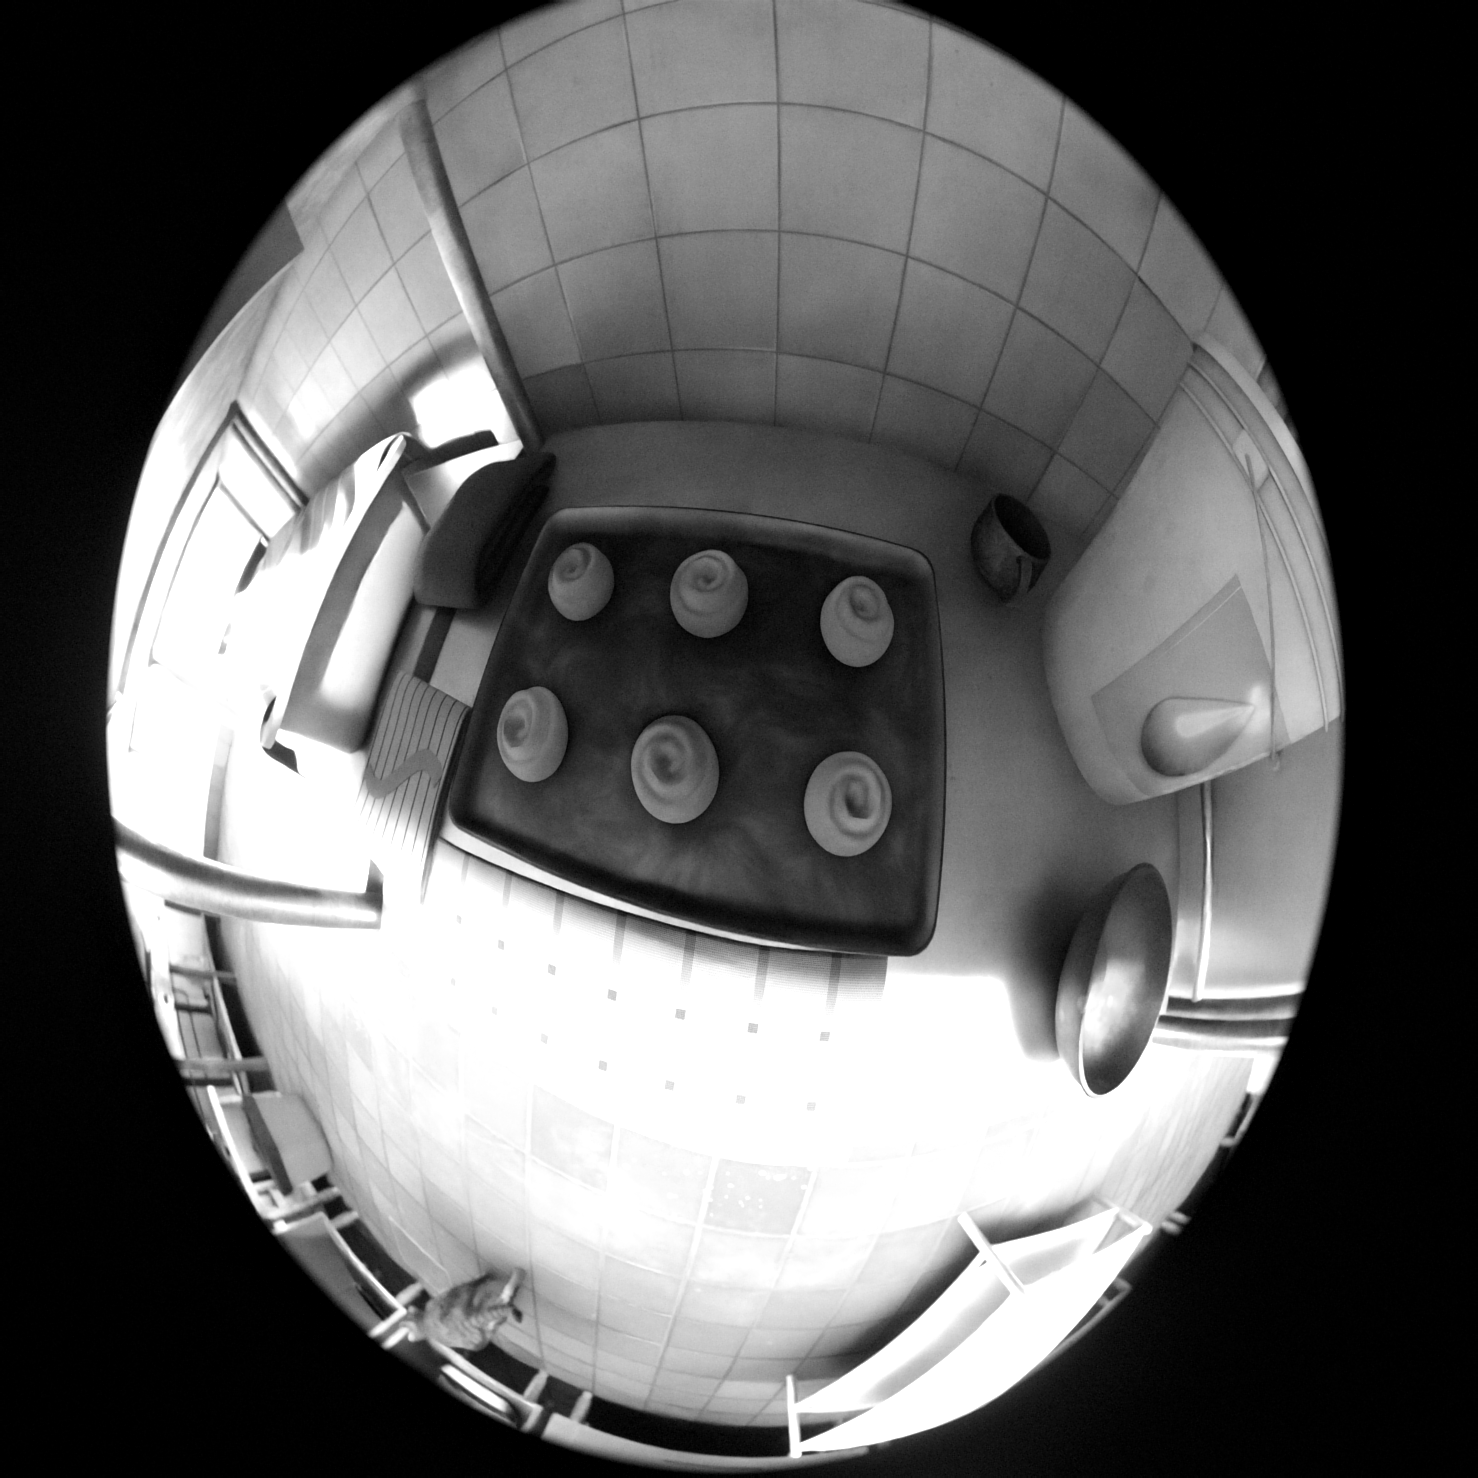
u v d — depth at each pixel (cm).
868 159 11.7
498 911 26.9
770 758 29.8
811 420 44.5
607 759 30.6
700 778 25.6
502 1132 35.3
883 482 39.0
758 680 31.8
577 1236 28.3
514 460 39.5
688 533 37.1
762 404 44.0
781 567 35.3
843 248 22.2
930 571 32.0
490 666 32.0
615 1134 36.8
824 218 19.6
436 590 34.7
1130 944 18.6
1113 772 22.3
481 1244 23.0
